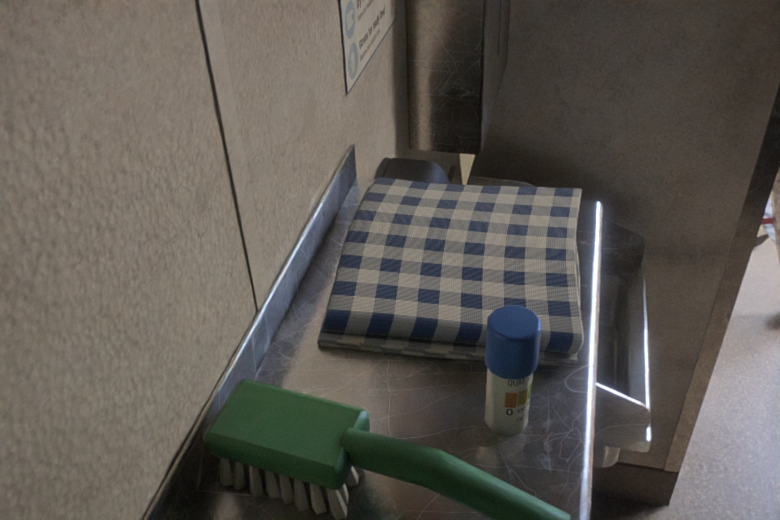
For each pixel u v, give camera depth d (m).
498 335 0.451
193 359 0.465
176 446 0.456
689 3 1.253
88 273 0.348
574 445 0.497
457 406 0.527
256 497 0.475
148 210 0.393
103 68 0.340
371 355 0.570
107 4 0.337
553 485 0.474
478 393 0.536
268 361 0.568
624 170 1.471
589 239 0.674
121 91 0.357
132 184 0.375
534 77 1.397
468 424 0.515
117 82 0.352
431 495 0.471
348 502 0.469
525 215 0.665
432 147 1.018
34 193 0.305
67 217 0.328
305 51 0.594
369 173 0.838
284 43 0.549
